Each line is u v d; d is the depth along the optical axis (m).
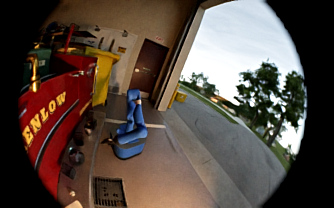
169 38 2.428
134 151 0.982
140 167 0.923
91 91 0.811
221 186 0.761
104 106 1.822
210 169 1.149
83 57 0.427
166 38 2.401
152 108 2.798
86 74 0.579
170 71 2.468
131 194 0.531
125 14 1.562
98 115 0.826
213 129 2.986
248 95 10.649
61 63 0.326
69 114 0.391
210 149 1.750
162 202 0.525
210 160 1.385
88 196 0.144
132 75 2.639
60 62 0.315
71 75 0.347
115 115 1.723
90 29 1.371
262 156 1.694
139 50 2.341
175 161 1.206
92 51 0.818
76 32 0.314
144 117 2.132
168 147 1.473
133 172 0.815
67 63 0.361
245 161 1.418
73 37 1.184
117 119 1.638
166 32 2.291
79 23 1.021
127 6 1.405
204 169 1.139
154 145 1.407
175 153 1.379
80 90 0.534
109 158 0.842
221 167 1.212
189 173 1.023
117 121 1.584
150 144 1.396
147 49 2.519
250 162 1.359
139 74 2.838
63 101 0.305
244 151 1.960
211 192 0.674
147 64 2.769
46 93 0.140
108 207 0.265
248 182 0.662
